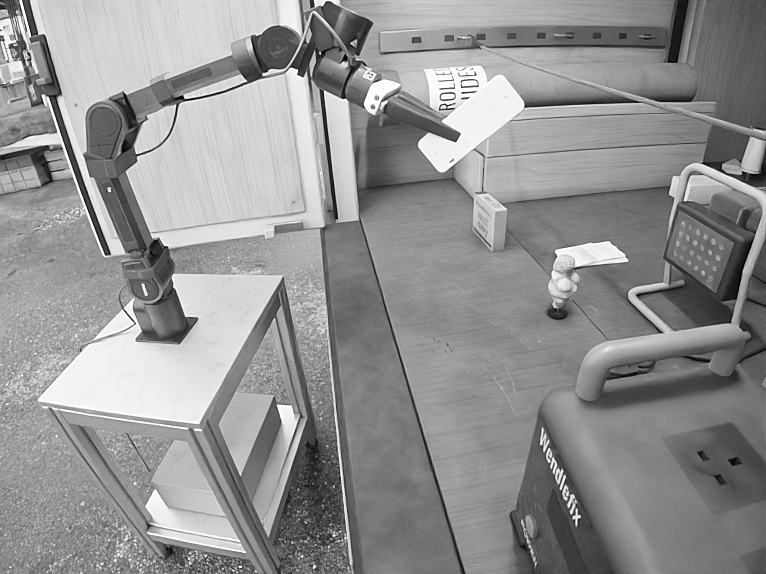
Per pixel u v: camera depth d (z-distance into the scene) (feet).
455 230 3.708
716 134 5.042
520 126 3.788
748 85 4.763
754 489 0.871
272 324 3.293
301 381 3.632
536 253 3.289
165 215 3.578
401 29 3.998
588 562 0.951
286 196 3.669
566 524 1.073
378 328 2.673
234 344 2.548
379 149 4.568
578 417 1.122
